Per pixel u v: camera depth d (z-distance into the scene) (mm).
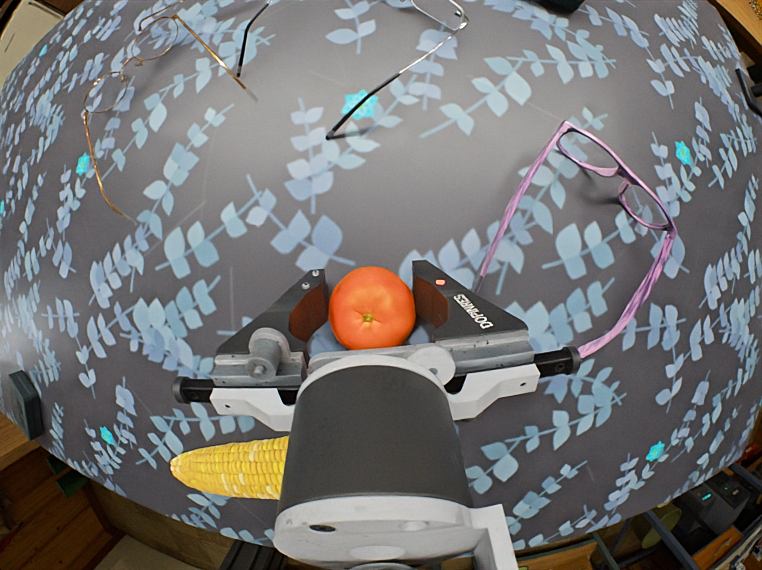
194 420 238
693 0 155
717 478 794
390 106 206
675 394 219
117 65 206
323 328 224
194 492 249
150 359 234
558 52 194
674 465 228
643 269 210
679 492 232
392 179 212
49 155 219
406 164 210
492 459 230
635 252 209
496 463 231
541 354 131
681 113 190
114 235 224
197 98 209
